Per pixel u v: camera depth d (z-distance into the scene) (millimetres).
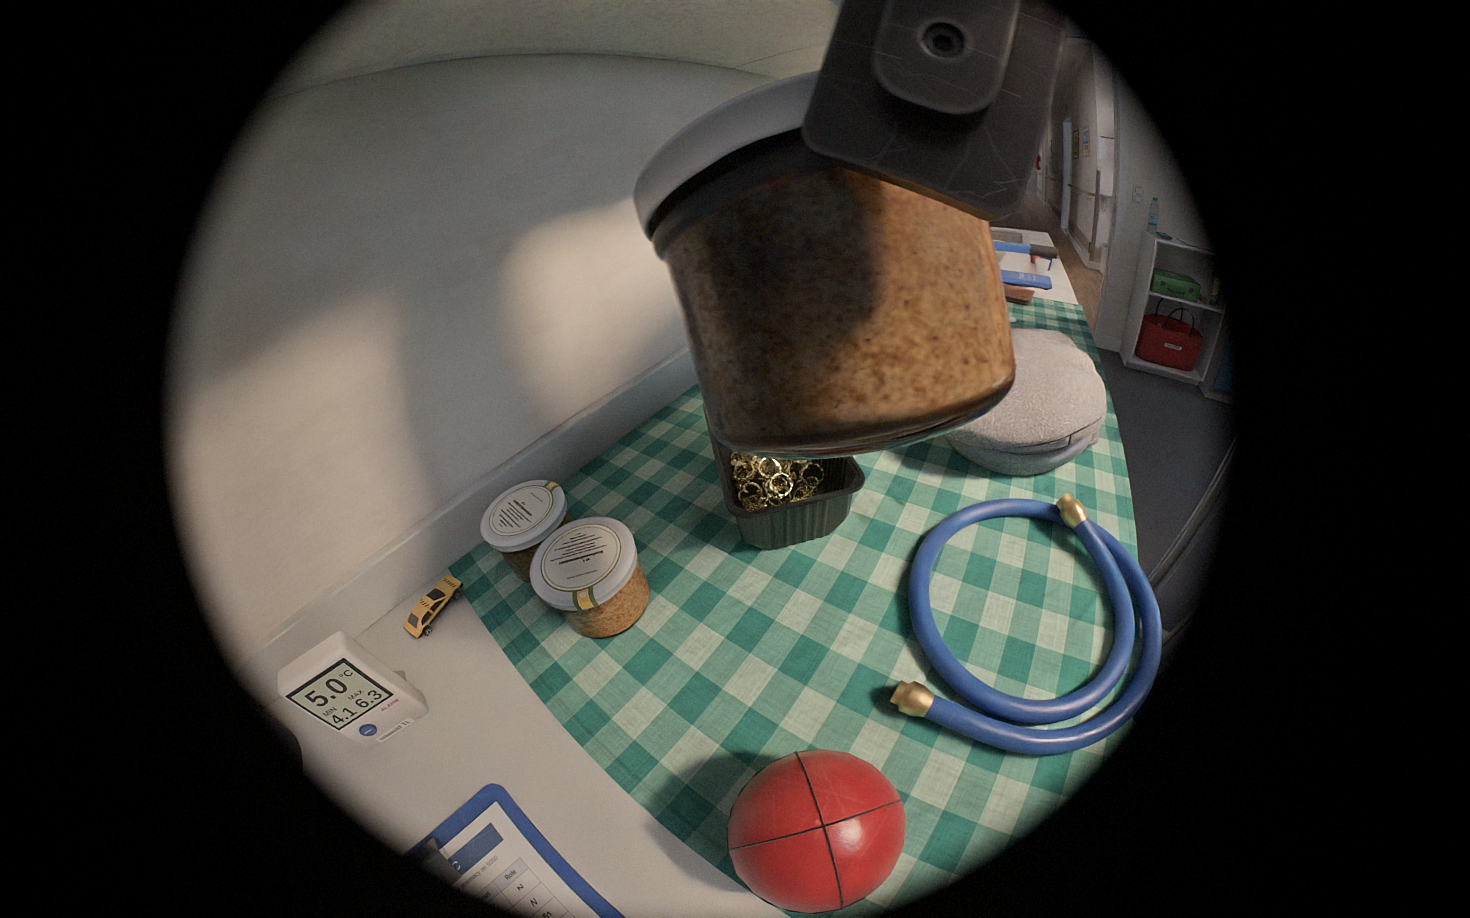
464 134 306
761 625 278
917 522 326
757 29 373
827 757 142
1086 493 291
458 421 378
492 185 345
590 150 415
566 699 245
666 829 164
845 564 309
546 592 258
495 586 346
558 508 335
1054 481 316
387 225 281
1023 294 692
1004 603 238
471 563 376
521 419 436
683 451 484
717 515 385
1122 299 1790
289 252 221
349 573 298
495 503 353
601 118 411
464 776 191
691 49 422
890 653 236
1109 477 294
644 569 343
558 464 465
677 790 184
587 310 472
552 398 462
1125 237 1607
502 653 283
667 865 144
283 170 195
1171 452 1166
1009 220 6387
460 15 197
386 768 187
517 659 277
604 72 392
